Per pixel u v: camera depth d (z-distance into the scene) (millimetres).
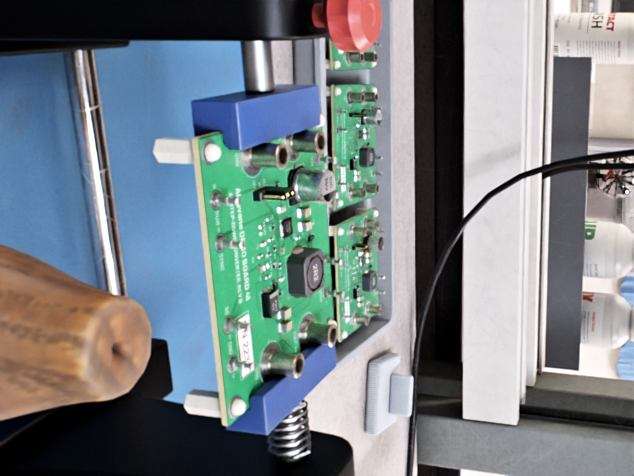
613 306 896
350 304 515
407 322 677
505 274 674
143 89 332
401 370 670
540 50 717
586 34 1014
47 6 197
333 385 539
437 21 786
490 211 666
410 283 678
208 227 191
